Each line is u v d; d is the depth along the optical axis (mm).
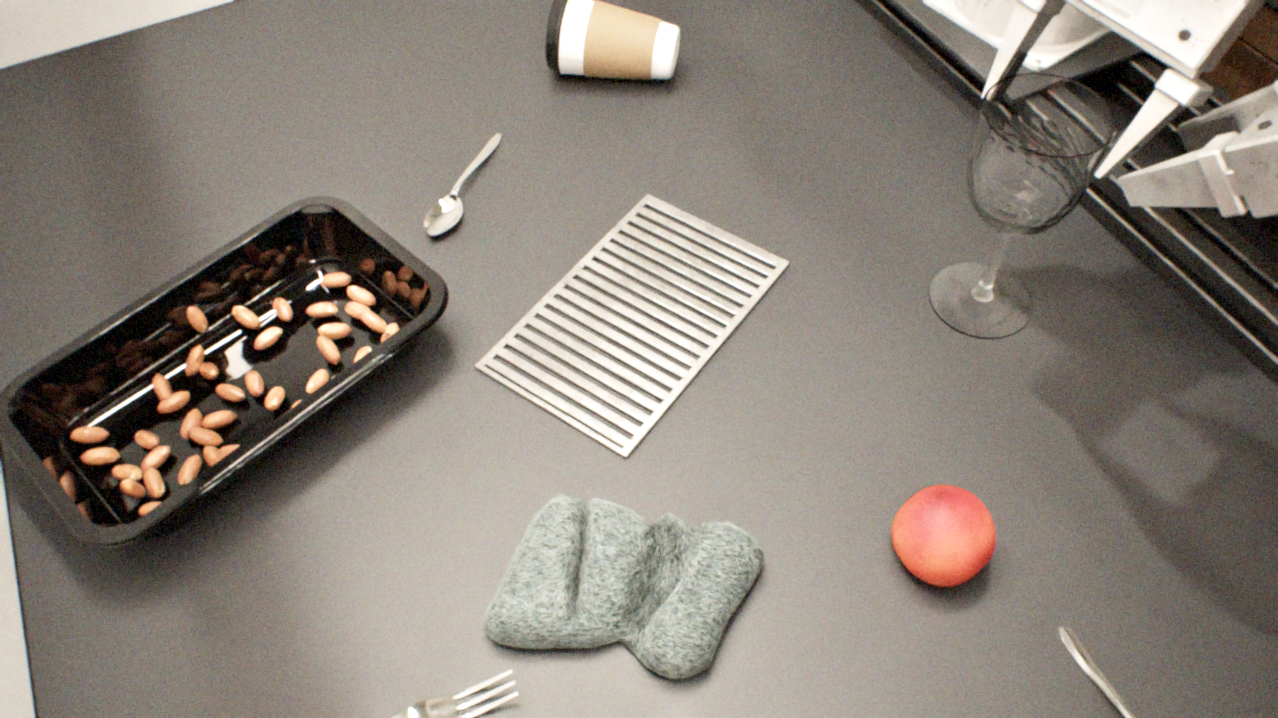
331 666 558
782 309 708
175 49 909
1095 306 704
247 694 549
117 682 554
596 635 548
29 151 828
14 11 869
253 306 708
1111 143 746
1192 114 771
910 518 561
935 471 626
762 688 546
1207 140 540
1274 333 646
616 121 834
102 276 740
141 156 821
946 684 545
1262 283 668
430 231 754
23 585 591
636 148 813
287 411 601
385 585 587
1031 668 549
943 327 695
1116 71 832
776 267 727
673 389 663
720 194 779
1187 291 700
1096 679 540
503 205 776
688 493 620
